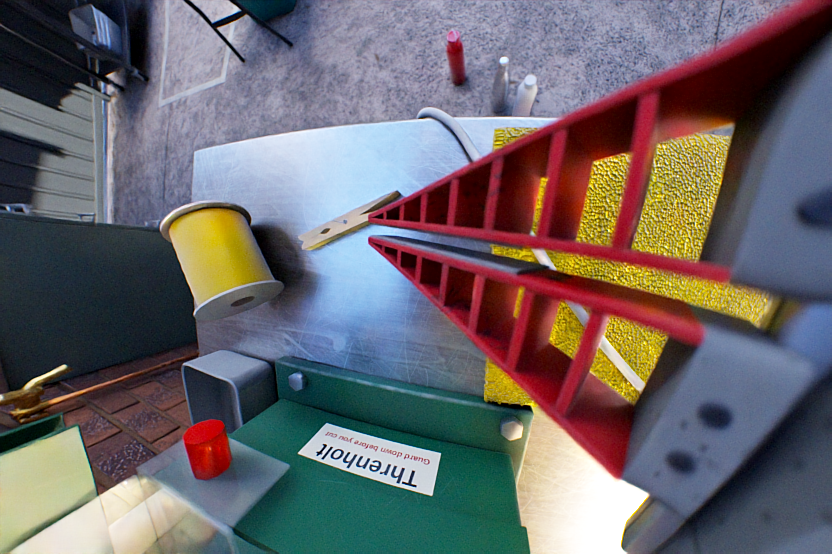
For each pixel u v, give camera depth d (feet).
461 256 0.220
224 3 3.830
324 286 0.561
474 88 3.076
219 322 0.663
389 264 0.519
